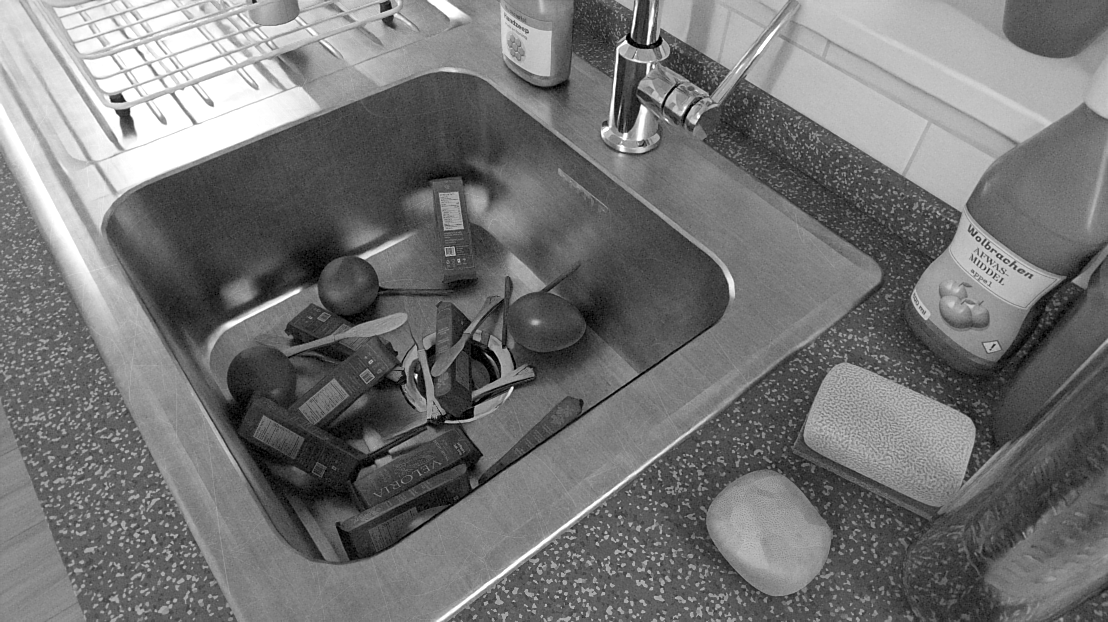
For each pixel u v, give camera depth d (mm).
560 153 673
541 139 688
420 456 639
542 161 702
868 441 433
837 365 472
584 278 733
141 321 516
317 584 404
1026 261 429
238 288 730
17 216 584
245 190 673
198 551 416
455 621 395
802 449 459
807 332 524
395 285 799
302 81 718
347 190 746
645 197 613
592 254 703
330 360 730
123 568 408
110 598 397
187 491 434
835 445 439
